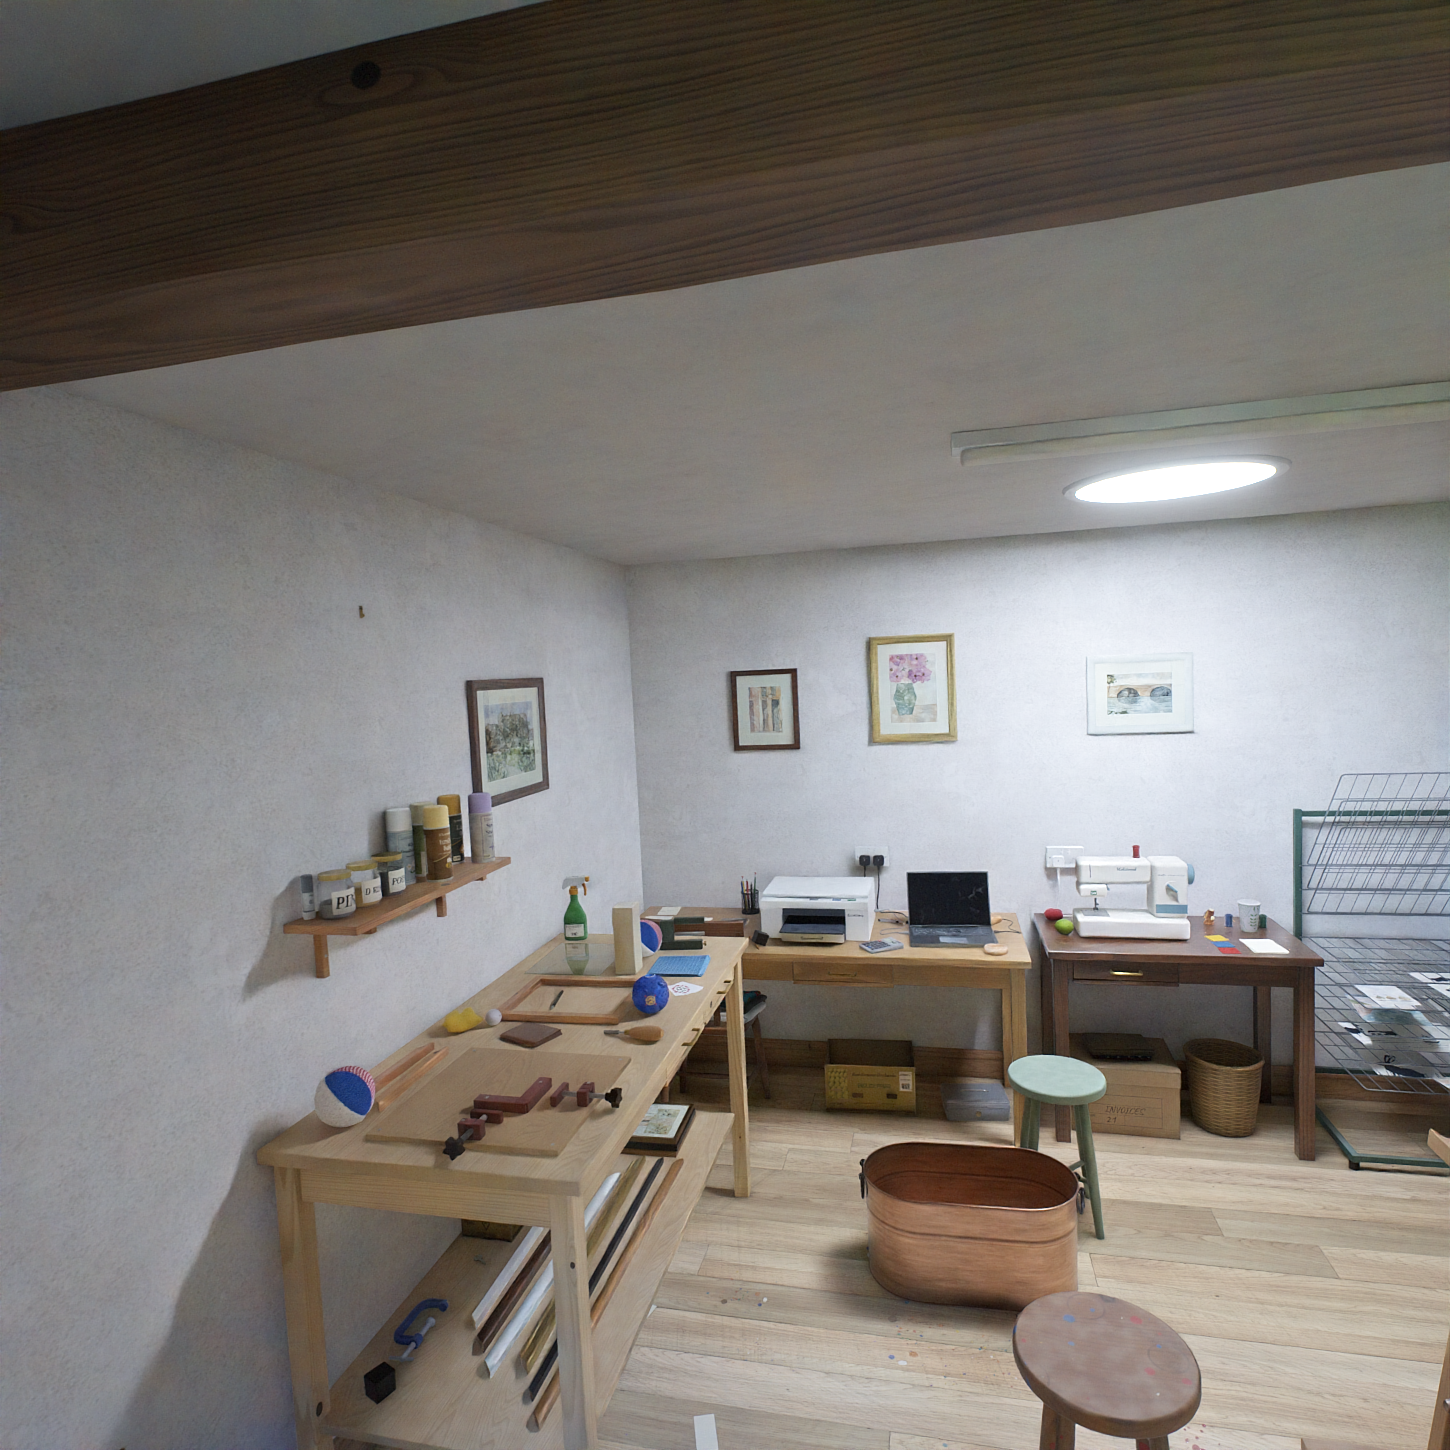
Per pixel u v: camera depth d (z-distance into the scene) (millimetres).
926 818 3875
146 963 1588
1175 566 3569
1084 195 711
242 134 742
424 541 2494
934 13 608
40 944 1403
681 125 654
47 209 788
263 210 740
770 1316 2513
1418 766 3425
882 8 617
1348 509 3413
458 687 2648
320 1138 1833
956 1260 2505
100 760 1513
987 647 3761
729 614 4009
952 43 606
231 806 1789
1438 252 1183
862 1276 2660
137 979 1569
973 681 3785
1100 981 3279
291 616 1971
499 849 2864
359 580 2207
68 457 1472
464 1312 2159
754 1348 2398
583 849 3532
